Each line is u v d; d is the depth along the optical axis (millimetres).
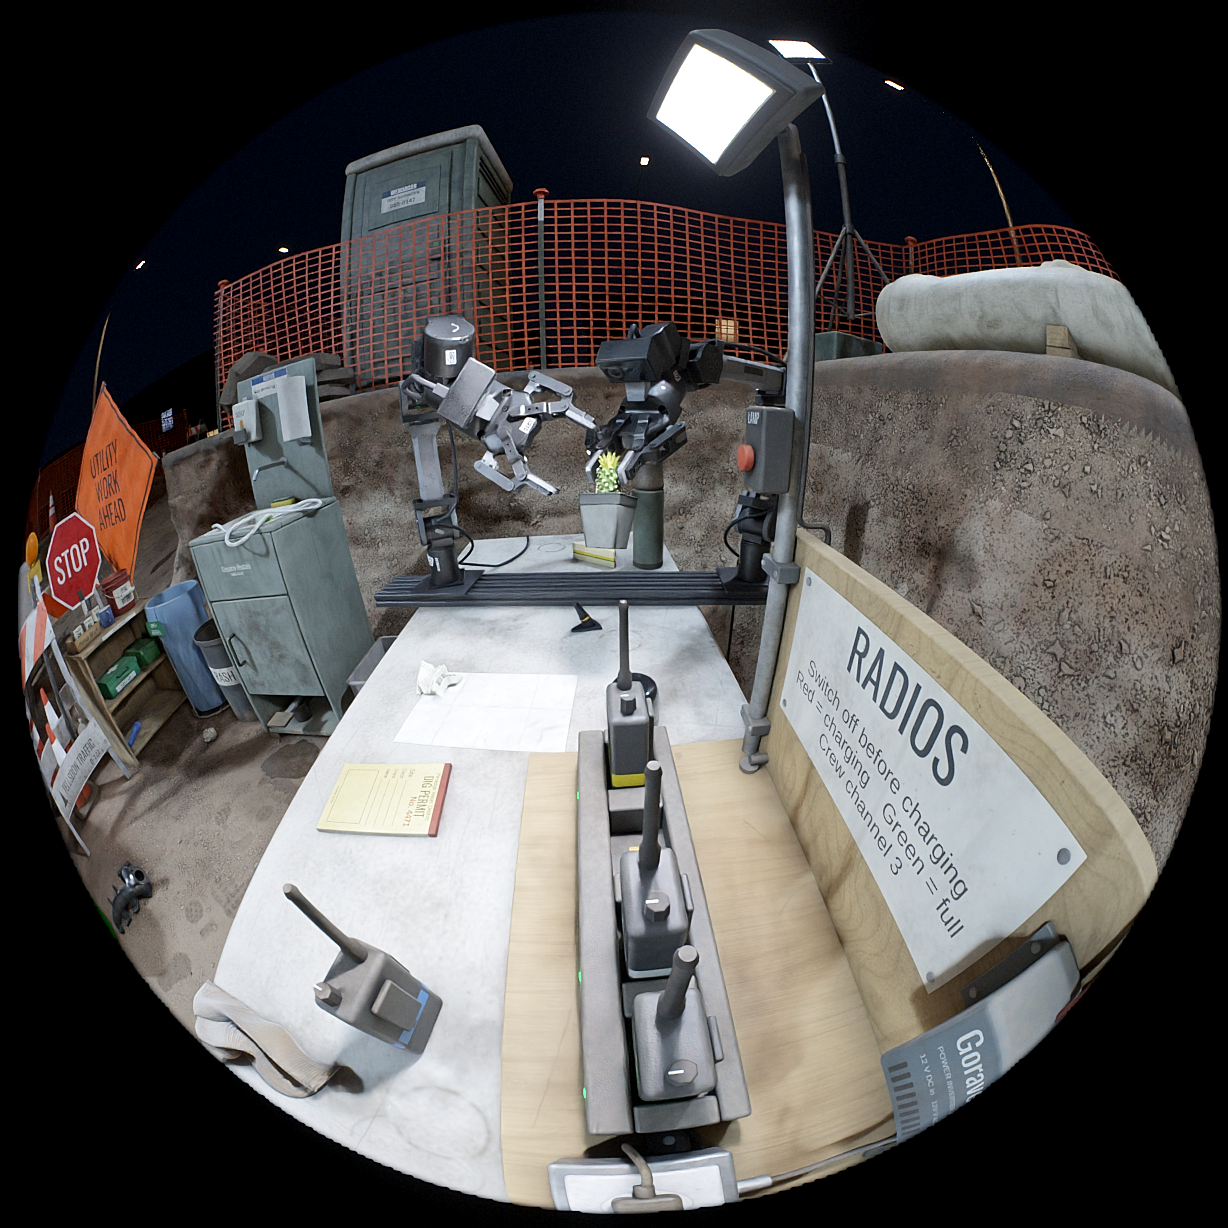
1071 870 89
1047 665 533
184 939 585
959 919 149
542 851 367
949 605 785
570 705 594
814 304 263
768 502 788
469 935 300
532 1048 204
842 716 297
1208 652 153
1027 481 571
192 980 467
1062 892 90
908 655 221
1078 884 82
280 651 1284
